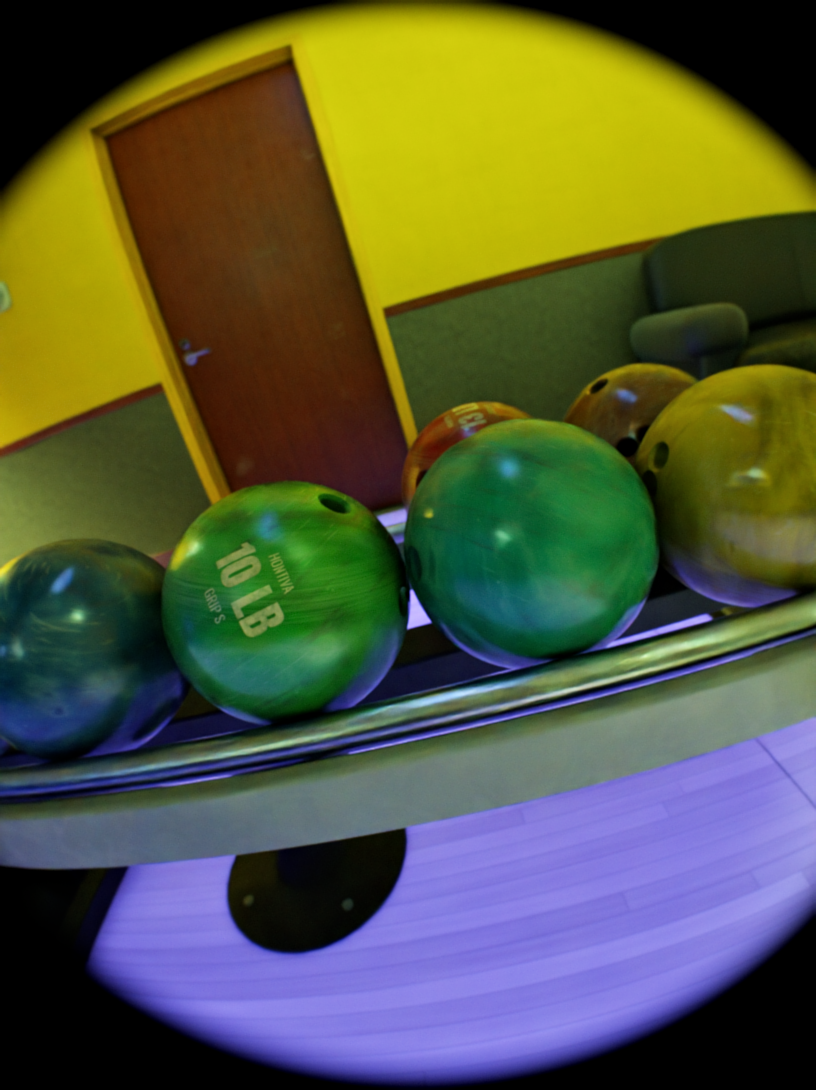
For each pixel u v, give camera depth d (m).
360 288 2.139
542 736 0.315
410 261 2.006
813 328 1.486
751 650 0.327
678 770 0.669
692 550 0.370
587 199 1.936
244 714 0.356
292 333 2.194
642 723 0.316
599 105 1.793
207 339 2.183
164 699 0.408
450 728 0.337
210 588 0.325
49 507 2.306
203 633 0.326
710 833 0.565
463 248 1.996
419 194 1.913
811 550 0.317
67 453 2.218
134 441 2.217
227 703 0.348
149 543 2.397
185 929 0.627
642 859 0.566
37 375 2.081
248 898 0.646
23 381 2.086
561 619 0.322
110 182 1.872
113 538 2.379
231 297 2.124
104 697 0.359
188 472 2.282
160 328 2.117
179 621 0.337
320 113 1.770
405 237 1.972
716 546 0.351
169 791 0.335
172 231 2.007
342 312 2.172
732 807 0.587
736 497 0.330
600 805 0.659
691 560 0.377
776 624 0.323
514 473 0.325
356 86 1.745
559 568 0.310
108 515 2.336
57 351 2.051
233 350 2.206
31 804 0.345
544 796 0.336
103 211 1.847
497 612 0.329
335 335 2.205
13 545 2.366
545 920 0.532
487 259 2.014
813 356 1.385
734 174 1.891
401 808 0.333
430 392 2.202
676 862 0.547
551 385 2.212
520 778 0.328
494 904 0.569
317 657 0.332
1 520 2.316
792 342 1.393
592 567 0.312
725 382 0.361
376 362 2.255
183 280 2.085
